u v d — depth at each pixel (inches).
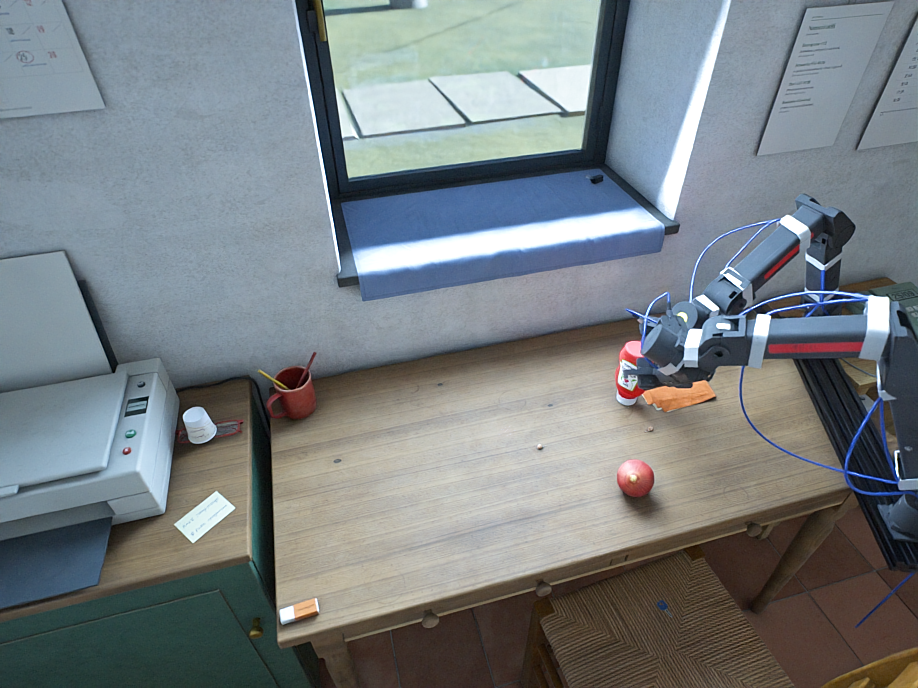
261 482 49.50
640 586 49.74
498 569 39.36
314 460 46.82
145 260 43.08
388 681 60.93
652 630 46.68
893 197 59.76
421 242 51.99
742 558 70.73
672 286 59.65
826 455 46.13
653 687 43.59
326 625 36.67
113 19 33.30
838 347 32.79
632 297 59.16
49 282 41.26
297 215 43.93
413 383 53.44
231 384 50.97
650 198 57.08
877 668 34.81
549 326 58.69
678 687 43.48
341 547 40.84
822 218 42.23
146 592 38.78
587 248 52.28
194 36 34.82
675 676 44.14
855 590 67.36
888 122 52.68
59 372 44.01
